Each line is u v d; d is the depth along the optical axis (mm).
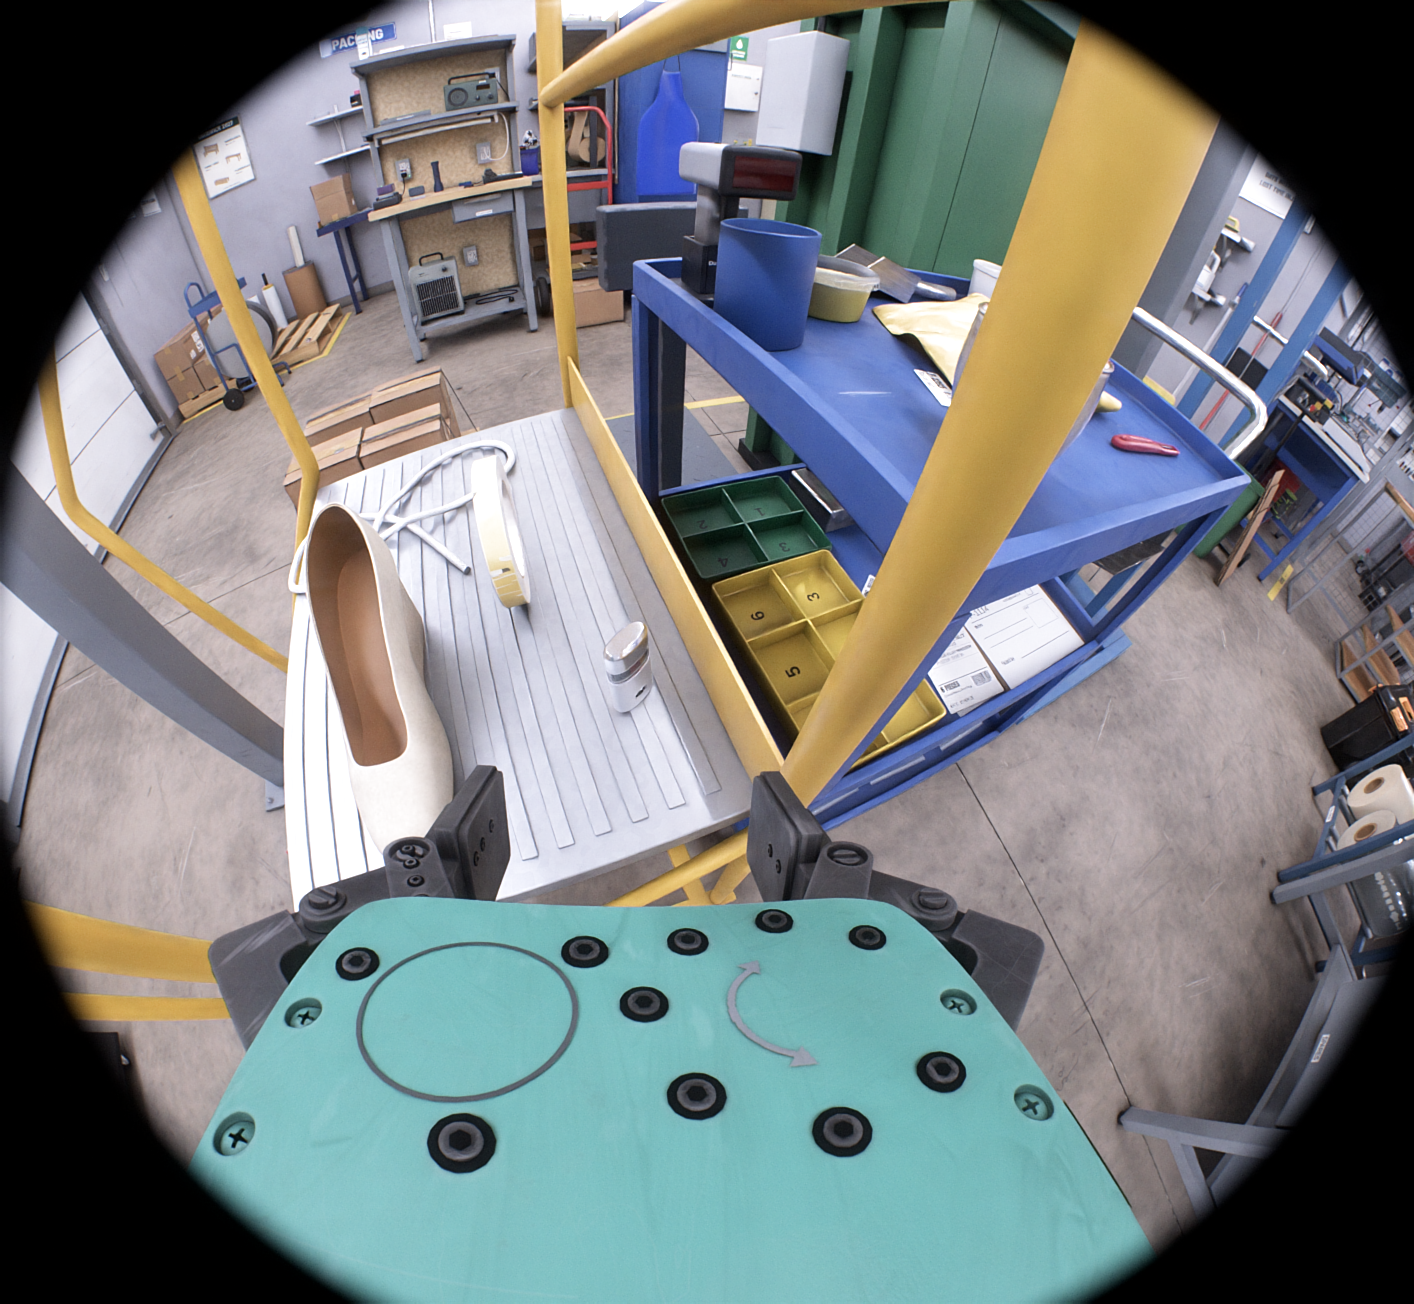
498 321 2434
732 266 302
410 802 265
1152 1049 712
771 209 3676
